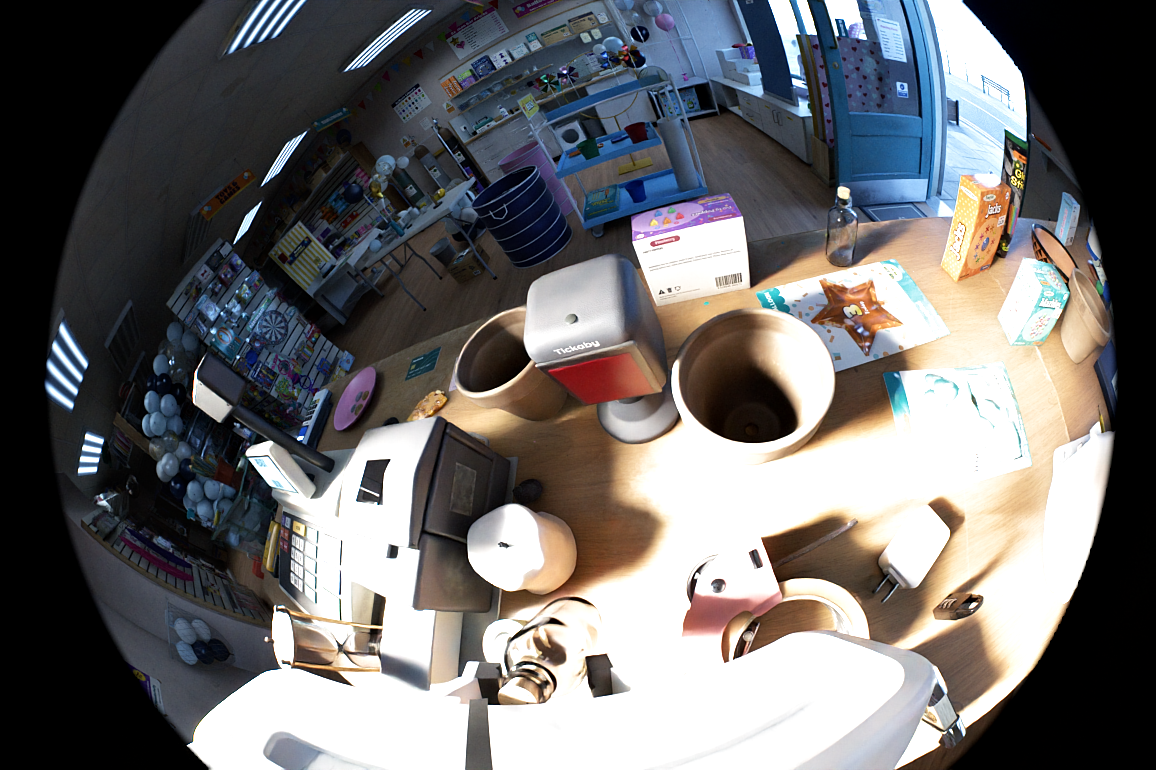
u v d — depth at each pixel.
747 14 1.284
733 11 2.073
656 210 0.346
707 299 0.374
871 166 1.185
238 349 1.932
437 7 1.918
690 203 0.329
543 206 2.166
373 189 1.926
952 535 0.126
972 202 0.132
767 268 0.360
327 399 0.686
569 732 0.052
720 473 0.264
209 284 1.599
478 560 0.230
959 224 0.170
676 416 0.305
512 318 0.359
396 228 2.152
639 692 0.070
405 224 2.355
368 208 5.019
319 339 2.858
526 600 0.268
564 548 0.257
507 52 2.893
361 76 2.659
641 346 0.210
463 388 0.312
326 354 2.928
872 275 0.281
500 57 2.927
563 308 0.210
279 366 2.366
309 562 0.338
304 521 0.385
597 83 3.021
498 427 0.403
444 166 4.514
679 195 1.905
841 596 0.125
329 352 2.967
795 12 1.242
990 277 0.179
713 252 0.323
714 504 0.252
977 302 0.187
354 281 4.597
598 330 0.196
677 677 0.181
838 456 0.221
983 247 0.161
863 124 0.987
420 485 0.238
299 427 2.876
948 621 0.088
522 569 0.218
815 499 0.214
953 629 0.079
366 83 2.974
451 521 0.258
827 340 0.276
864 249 0.306
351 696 0.050
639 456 0.306
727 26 2.336
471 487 0.292
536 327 0.213
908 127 0.843
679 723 0.051
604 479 0.308
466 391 0.306
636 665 0.199
